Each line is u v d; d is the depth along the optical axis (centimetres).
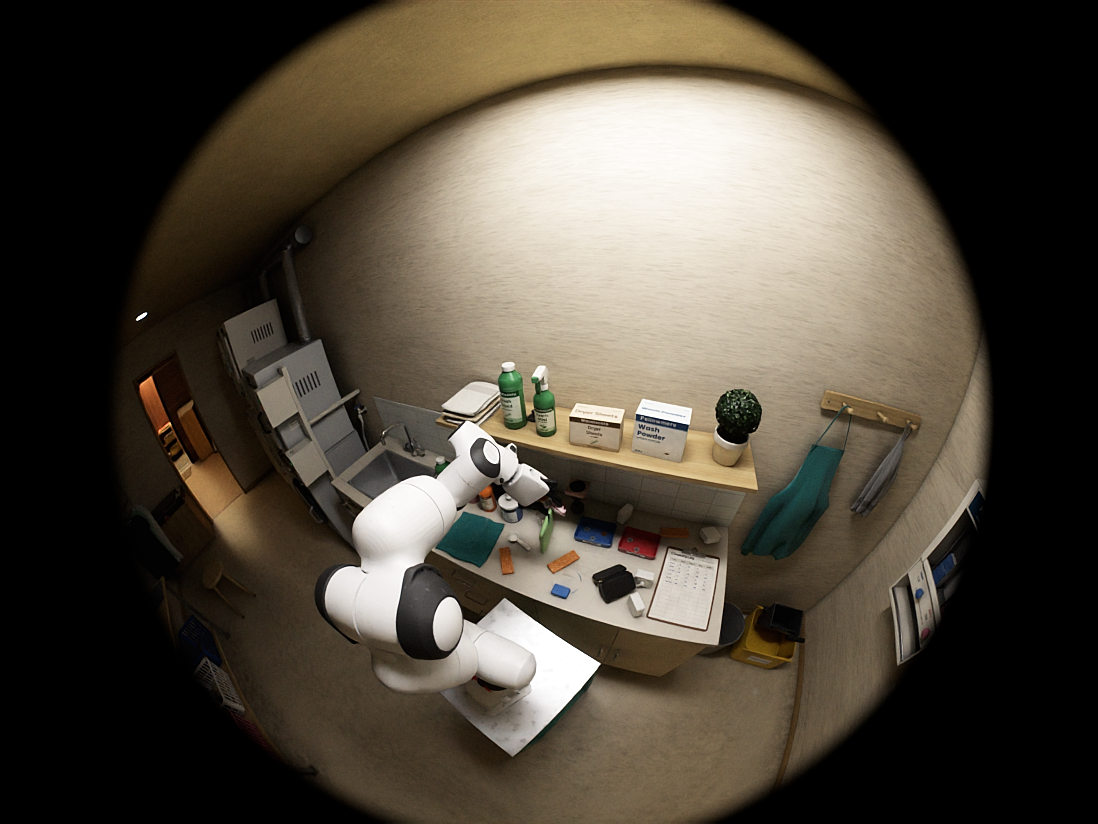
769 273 58.4
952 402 32.3
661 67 36.8
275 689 71.5
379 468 163.9
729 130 41.9
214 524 180.8
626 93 46.0
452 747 77.2
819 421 68.8
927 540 36.5
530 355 104.3
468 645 38.2
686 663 113.8
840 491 73.3
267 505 222.9
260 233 105.3
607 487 120.2
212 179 27.4
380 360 145.1
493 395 109.3
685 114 44.2
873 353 50.0
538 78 48.5
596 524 115.2
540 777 64.3
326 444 159.0
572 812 43.2
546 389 88.2
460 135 68.4
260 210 75.4
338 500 171.1
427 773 59.1
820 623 89.1
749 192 49.7
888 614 41.8
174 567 80.3
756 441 83.0
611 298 82.3
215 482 244.0
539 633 77.5
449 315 110.1
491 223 83.7
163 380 203.1
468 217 85.2
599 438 85.2
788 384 69.7
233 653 76.0
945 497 32.4
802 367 65.2
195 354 157.1
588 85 47.6
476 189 78.6
